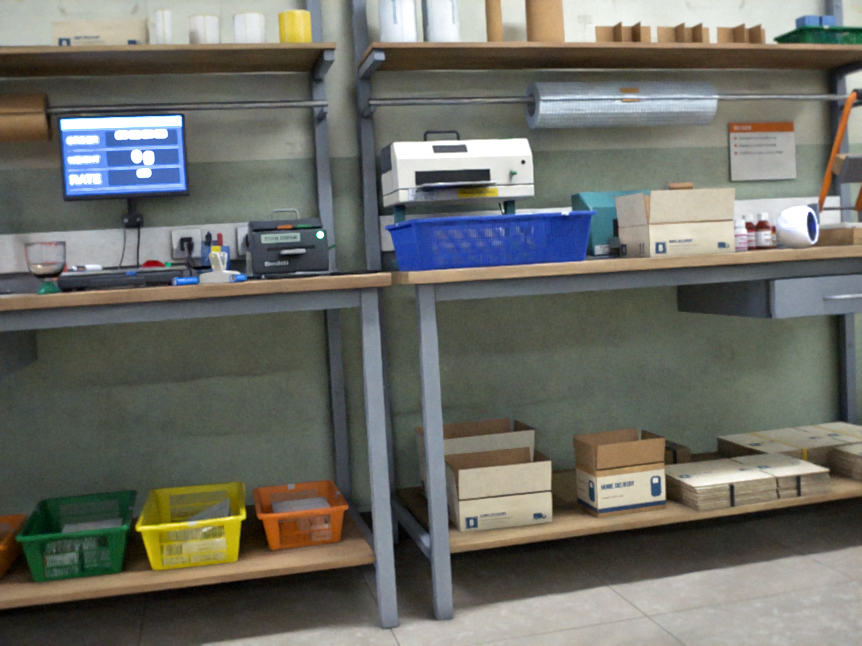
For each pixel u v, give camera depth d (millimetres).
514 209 2821
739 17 3199
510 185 2685
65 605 2541
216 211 2826
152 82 2763
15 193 2689
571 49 2746
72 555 2217
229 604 2491
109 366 2775
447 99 2807
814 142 3292
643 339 3174
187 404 2834
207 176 2814
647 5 3117
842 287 2500
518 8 3013
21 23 2669
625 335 3158
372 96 2918
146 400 2805
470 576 2610
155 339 2803
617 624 2207
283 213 2873
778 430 3185
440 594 2294
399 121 2942
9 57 2411
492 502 2437
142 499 2817
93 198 2550
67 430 2756
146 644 2242
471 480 2414
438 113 2970
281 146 2861
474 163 2651
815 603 2248
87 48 2414
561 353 3107
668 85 2930
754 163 3231
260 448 2892
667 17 3136
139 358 2795
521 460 2628
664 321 3189
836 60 3107
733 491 2503
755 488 2525
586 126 2913
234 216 2839
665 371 3199
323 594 2531
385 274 2192
